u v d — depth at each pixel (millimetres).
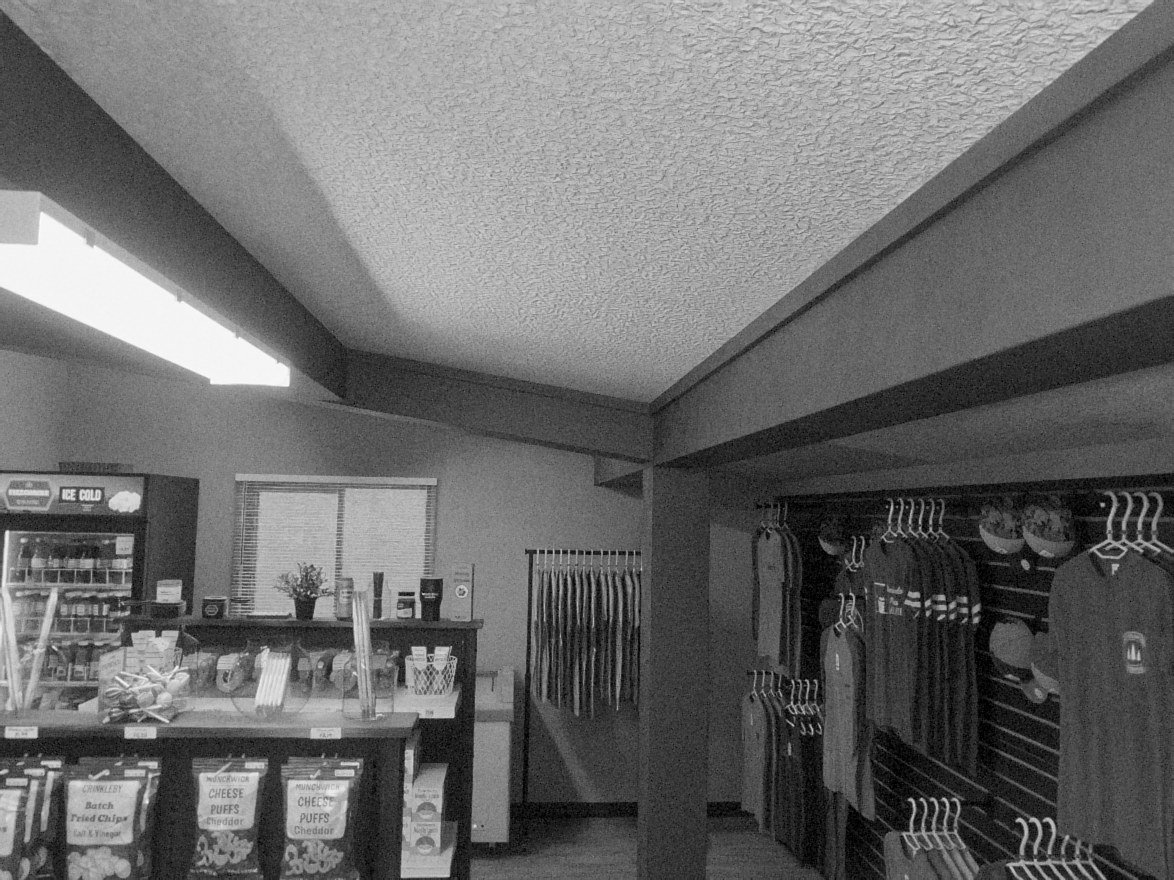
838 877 4090
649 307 1898
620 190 1272
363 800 1802
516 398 3259
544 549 5648
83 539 4936
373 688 1841
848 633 3650
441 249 1732
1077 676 2250
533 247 1615
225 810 1721
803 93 922
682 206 1292
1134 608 2050
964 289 1015
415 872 2993
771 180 1149
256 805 1740
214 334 1775
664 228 1397
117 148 1354
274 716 1842
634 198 1293
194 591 5466
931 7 748
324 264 2017
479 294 2047
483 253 1709
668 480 3280
